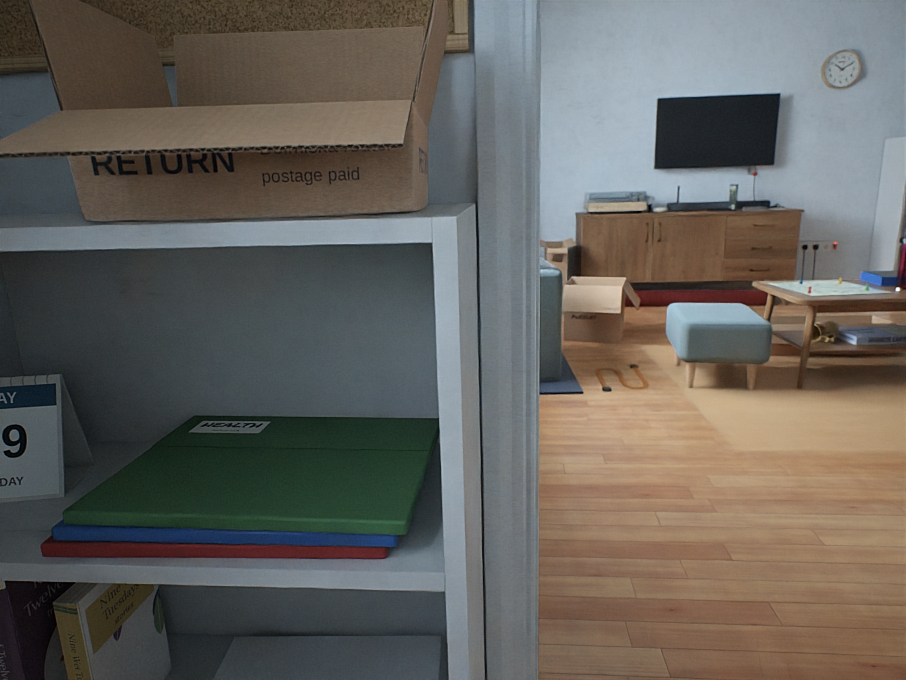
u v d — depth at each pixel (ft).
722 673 4.155
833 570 5.193
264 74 2.181
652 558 5.426
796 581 5.069
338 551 1.762
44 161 2.514
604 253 15.509
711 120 15.608
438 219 1.448
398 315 2.432
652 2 15.368
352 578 1.722
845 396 9.187
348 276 2.411
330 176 1.575
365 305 2.433
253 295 2.460
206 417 2.510
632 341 12.613
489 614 2.789
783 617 4.662
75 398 2.632
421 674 2.522
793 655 4.293
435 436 2.277
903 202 14.979
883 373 10.174
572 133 16.247
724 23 15.353
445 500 1.620
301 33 2.169
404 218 1.454
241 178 1.578
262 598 2.798
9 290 2.537
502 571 2.734
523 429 2.591
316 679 2.512
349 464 2.055
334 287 2.426
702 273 15.437
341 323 2.459
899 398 9.044
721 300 15.577
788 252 15.155
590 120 16.135
